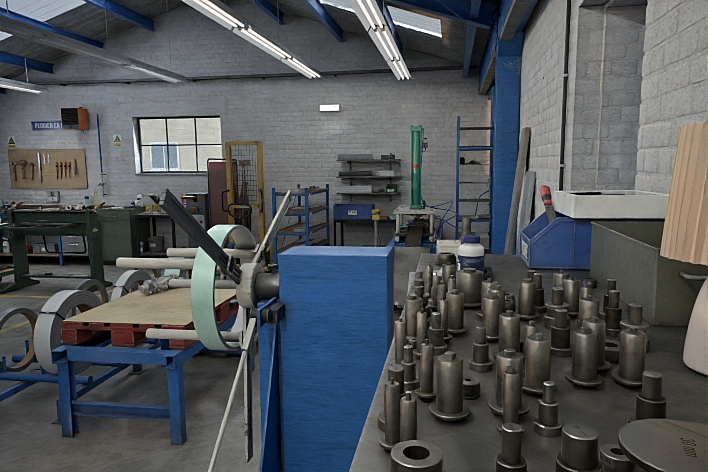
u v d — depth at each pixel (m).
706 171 0.717
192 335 2.113
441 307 0.891
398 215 6.124
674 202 0.763
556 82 3.242
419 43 7.926
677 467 0.368
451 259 1.573
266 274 2.046
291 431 2.014
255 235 9.394
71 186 9.843
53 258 10.079
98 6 7.821
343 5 7.068
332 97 8.862
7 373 3.910
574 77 2.778
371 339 1.917
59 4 8.029
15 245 7.491
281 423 2.050
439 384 0.625
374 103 8.758
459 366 0.618
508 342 0.796
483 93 8.288
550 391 0.595
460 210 8.740
